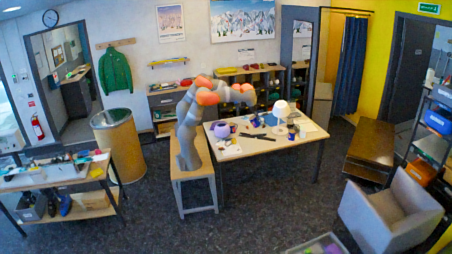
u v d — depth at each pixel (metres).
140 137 4.112
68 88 4.532
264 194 2.845
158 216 2.570
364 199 1.734
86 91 5.000
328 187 2.870
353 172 2.844
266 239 2.272
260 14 3.866
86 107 4.877
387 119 3.571
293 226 2.392
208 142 3.031
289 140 2.525
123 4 3.181
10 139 1.913
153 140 4.024
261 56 4.245
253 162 3.412
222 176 2.433
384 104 3.438
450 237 1.507
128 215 2.566
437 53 5.647
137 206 2.698
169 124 3.951
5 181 1.810
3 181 1.879
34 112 3.404
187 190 2.949
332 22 4.227
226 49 4.003
